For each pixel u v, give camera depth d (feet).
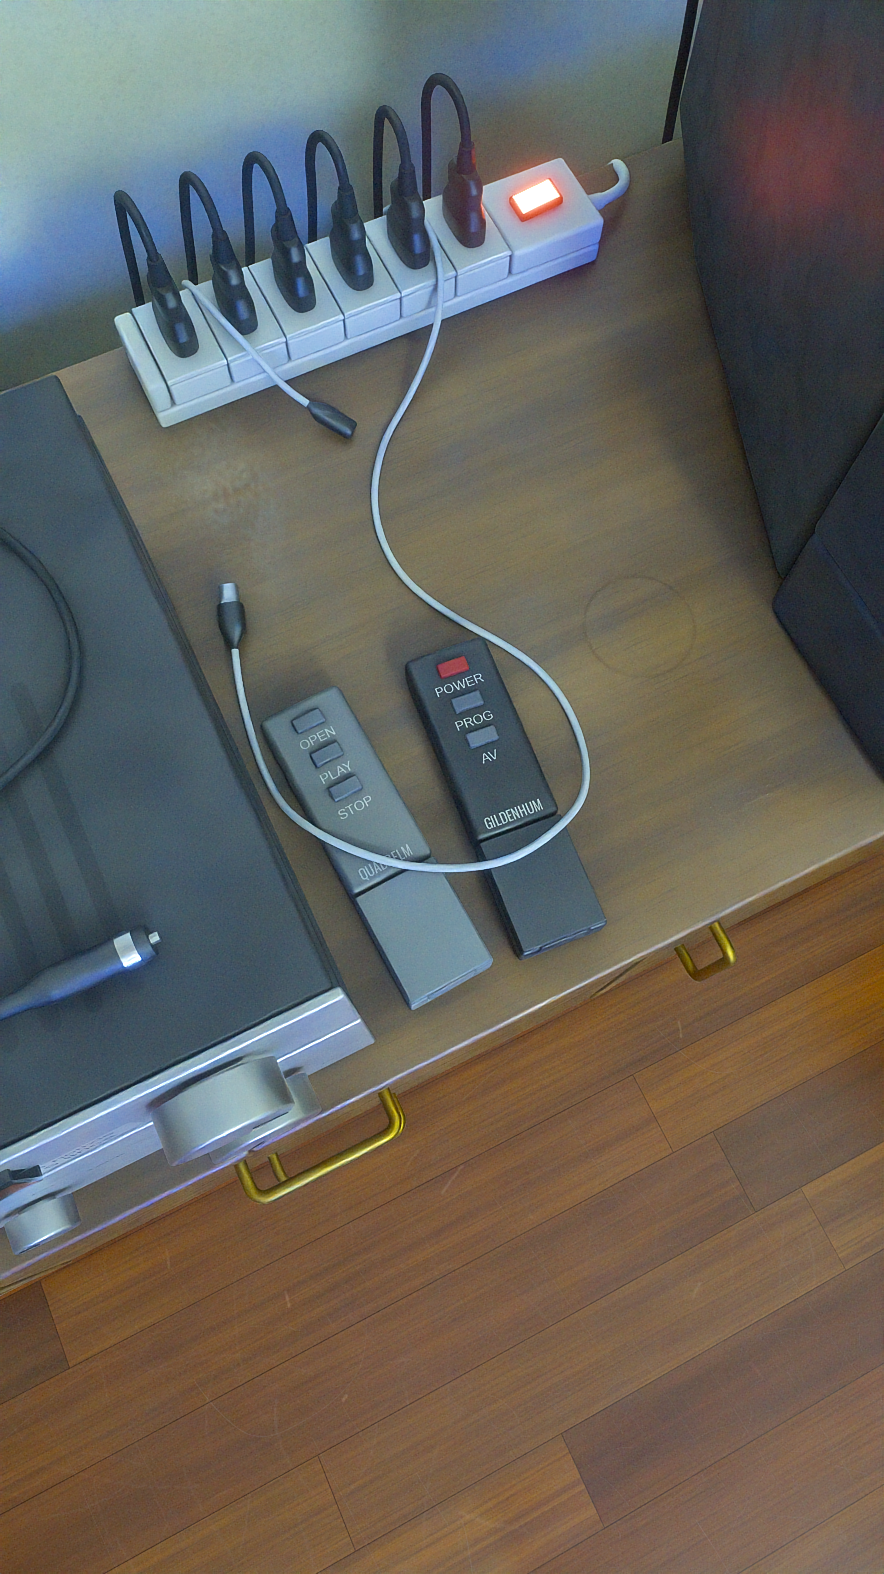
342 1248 3.582
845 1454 3.416
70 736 1.106
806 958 3.907
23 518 1.185
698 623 1.906
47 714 1.113
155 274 1.784
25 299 2.901
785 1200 3.649
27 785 1.089
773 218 1.719
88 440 1.281
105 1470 3.372
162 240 2.933
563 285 2.134
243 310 1.890
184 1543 3.314
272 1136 1.430
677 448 2.019
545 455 2.010
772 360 1.791
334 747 1.738
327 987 1.031
